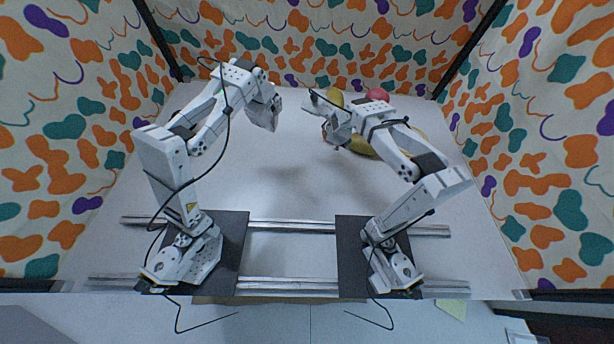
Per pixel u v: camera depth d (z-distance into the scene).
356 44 0.579
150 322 0.921
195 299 0.972
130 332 0.898
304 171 0.519
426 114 0.678
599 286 0.309
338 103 0.597
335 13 0.516
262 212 0.451
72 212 0.380
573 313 0.745
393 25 0.537
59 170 0.356
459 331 0.986
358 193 0.495
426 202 0.194
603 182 0.310
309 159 0.541
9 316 0.828
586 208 0.327
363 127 0.271
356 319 0.983
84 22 0.384
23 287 0.306
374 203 0.483
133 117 0.504
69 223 0.375
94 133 0.412
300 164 0.530
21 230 0.311
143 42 0.523
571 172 0.347
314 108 0.330
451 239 0.449
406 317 1.002
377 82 0.683
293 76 0.669
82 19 0.380
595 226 0.316
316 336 0.937
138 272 0.372
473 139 0.552
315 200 0.476
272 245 0.414
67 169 0.368
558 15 0.376
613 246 0.297
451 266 0.417
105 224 0.413
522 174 0.425
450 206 0.494
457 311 1.026
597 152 0.318
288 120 0.615
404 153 0.576
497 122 0.485
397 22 0.531
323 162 0.538
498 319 1.025
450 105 0.646
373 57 0.611
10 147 0.295
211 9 0.512
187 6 0.508
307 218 0.451
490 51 0.513
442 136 0.625
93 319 0.913
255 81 0.270
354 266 0.380
